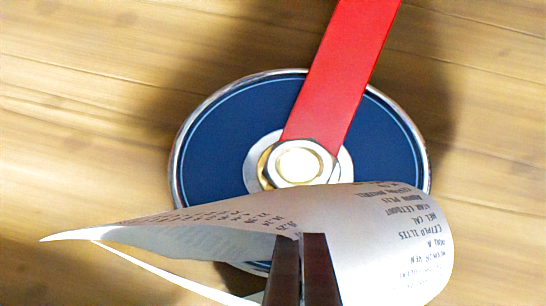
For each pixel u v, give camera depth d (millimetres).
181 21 306
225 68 299
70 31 313
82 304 291
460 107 281
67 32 313
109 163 300
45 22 315
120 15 311
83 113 305
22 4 319
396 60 289
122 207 296
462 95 282
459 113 281
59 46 312
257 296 280
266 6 301
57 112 307
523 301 265
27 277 296
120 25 310
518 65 281
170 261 289
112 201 297
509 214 271
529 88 278
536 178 272
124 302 288
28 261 298
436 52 287
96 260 293
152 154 298
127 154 299
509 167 274
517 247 269
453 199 276
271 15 300
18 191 304
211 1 305
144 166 297
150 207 294
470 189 275
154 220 213
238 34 301
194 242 257
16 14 318
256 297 280
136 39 308
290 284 128
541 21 282
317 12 297
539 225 269
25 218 301
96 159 301
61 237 250
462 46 286
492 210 273
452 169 278
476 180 275
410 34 290
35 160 305
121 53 307
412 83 286
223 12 304
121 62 307
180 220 204
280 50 297
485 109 280
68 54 311
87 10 313
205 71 300
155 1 309
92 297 291
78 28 313
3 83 313
